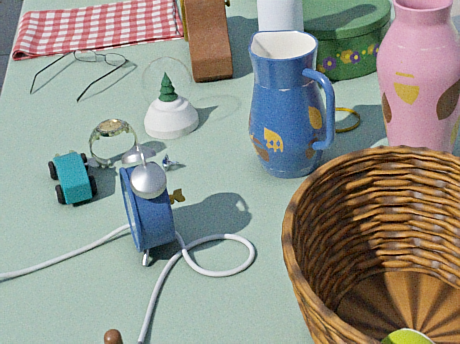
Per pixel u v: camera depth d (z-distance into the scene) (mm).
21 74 1558
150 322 954
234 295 982
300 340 910
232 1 1783
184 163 1242
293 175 1178
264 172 1203
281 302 965
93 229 1119
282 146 1144
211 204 1146
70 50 1619
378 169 978
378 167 978
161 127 1304
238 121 1337
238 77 1471
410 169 974
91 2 1850
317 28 1398
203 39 1463
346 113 1329
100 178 1226
